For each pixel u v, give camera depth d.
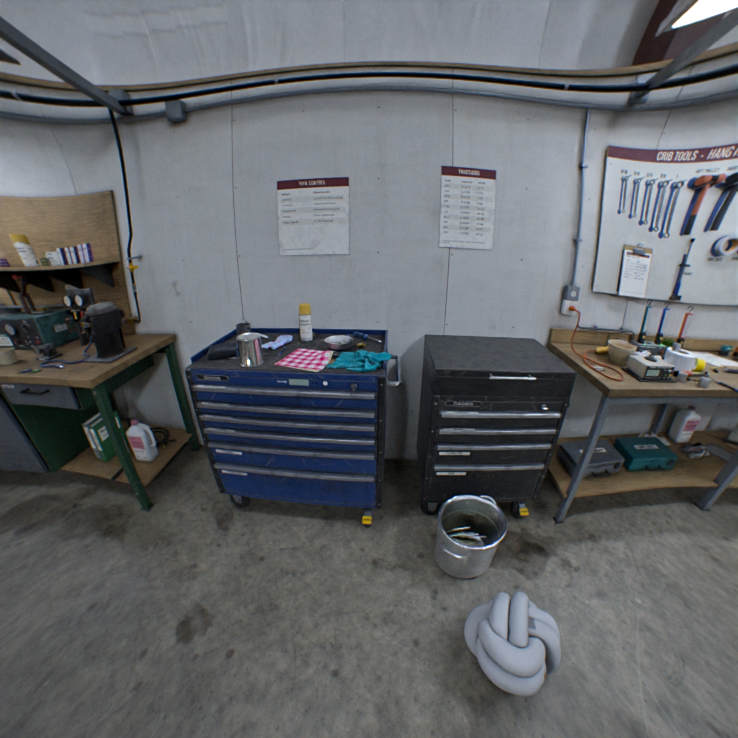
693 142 1.289
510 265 1.641
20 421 1.420
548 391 1.308
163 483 1.826
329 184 1.536
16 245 1.490
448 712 0.815
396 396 1.990
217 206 1.600
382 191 1.540
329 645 1.016
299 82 1.323
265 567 1.354
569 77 1.224
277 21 1.396
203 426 1.432
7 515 1.465
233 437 1.445
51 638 0.992
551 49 1.376
